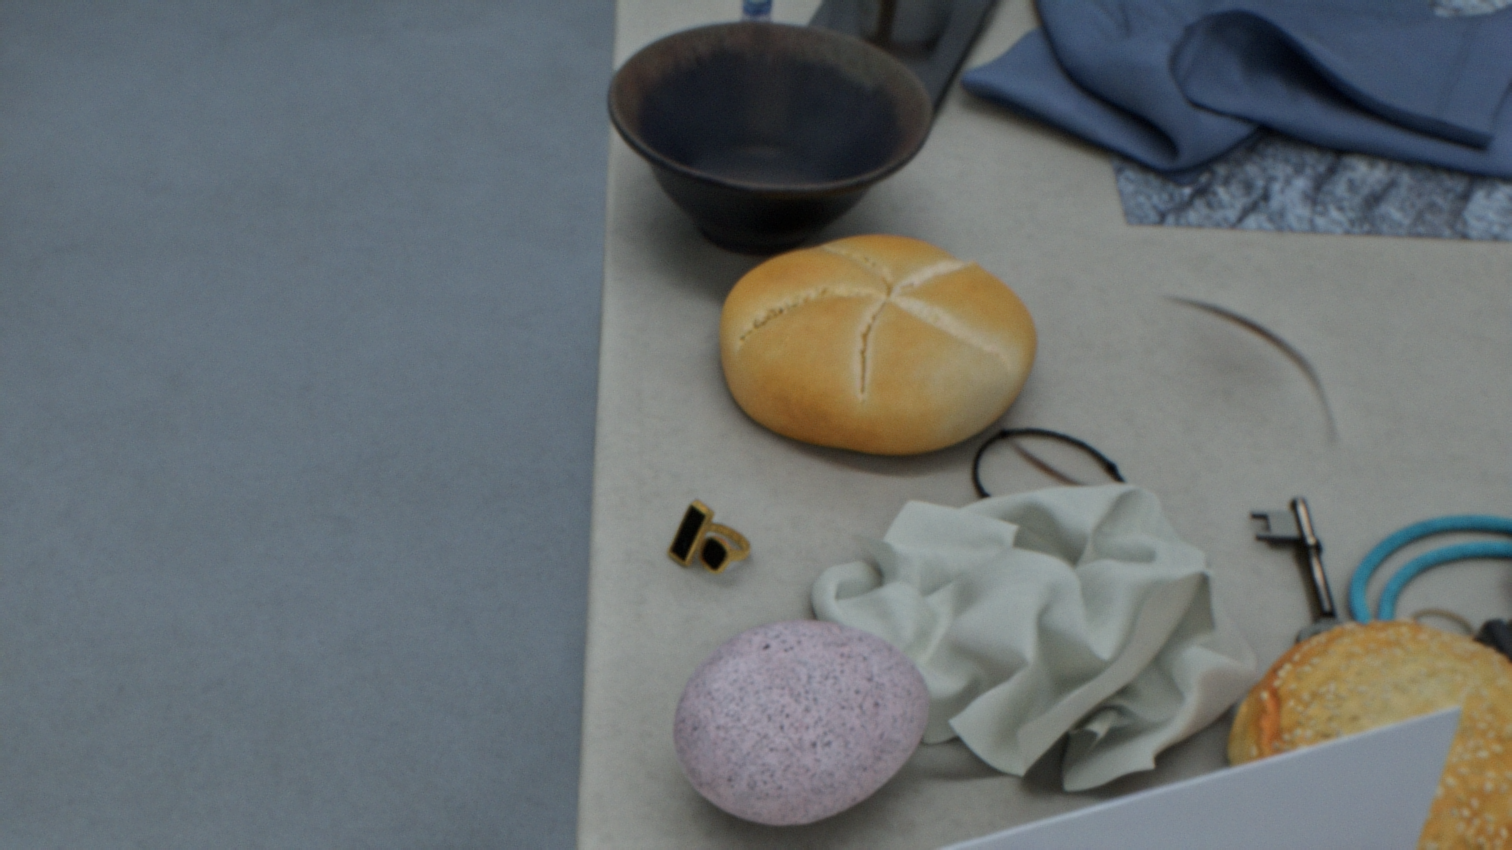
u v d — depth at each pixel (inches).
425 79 85.49
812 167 28.88
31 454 68.39
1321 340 27.32
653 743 22.10
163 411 70.08
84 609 63.33
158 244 76.91
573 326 73.82
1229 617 22.65
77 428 69.37
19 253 76.35
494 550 65.52
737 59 28.83
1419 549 24.48
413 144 82.01
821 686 19.64
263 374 71.58
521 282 75.64
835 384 24.49
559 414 70.34
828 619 22.30
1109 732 22.16
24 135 81.97
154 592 63.91
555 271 76.15
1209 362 26.94
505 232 77.85
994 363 24.72
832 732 19.64
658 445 25.57
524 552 65.48
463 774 58.93
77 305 74.18
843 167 28.43
